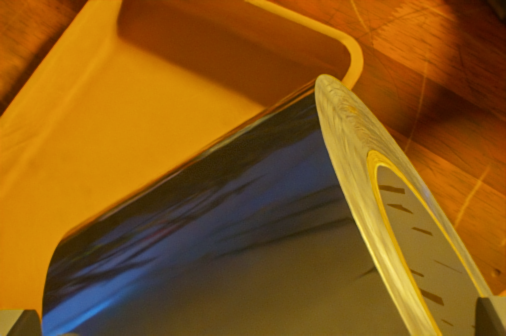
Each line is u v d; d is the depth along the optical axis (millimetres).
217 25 668
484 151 597
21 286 616
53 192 640
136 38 677
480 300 172
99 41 672
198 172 192
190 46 666
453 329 246
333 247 161
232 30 663
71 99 666
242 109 638
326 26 613
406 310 158
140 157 638
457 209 585
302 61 643
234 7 646
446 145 603
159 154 636
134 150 641
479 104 610
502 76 615
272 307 162
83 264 192
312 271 161
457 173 594
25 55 693
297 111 187
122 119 652
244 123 203
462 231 579
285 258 164
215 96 646
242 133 195
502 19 619
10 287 617
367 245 158
